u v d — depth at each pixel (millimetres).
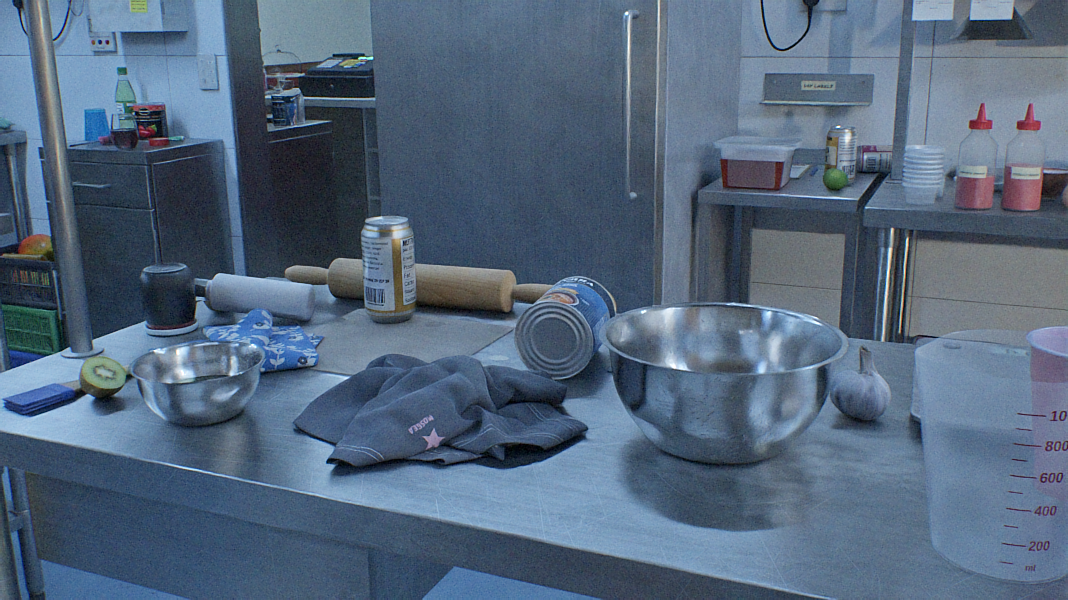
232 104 3382
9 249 3723
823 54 2603
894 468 886
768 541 767
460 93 2220
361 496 848
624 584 754
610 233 2159
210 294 1323
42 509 1112
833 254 2716
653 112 2057
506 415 994
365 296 1322
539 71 2134
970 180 2016
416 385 974
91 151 3214
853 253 2220
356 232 5270
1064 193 2006
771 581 713
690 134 2289
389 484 869
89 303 3382
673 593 739
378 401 961
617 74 2068
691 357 1033
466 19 2172
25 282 3684
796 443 941
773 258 2784
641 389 879
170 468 916
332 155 4043
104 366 1073
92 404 1061
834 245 2710
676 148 2199
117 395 1086
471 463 908
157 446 954
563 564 771
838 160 2308
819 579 714
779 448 892
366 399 1032
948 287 2620
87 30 3537
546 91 2139
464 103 2222
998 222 1986
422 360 1084
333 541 953
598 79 2087
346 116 5123
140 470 933
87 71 3607
